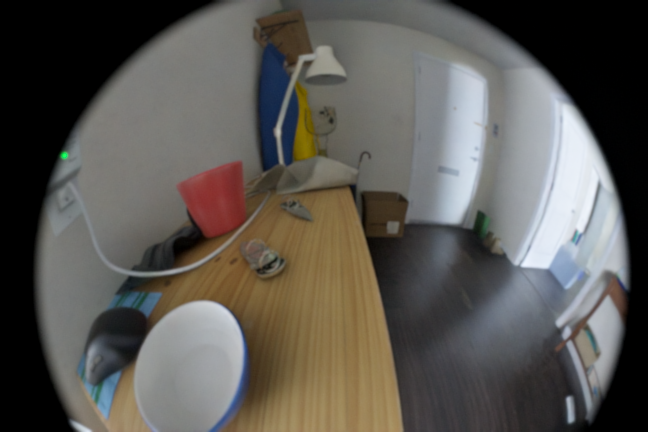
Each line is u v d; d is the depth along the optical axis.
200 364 0.083
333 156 1.549
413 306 1.098
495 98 0.718
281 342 0.106
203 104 0.252
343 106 1.187
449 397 0.638
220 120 0.352
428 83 0.885
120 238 0.150
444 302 1.098
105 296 0.120
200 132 0.290
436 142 1.336
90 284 0.090
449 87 0.850
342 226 0.220
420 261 1.451
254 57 0.347
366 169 1.631
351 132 1.372
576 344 0.355
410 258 1.487
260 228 0.232
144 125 0.120
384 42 0.611
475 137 1.176
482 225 1.634
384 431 0.064
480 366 0.715
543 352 0.606
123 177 0.126
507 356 0.703
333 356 0.099
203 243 0.218
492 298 1.070
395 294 1.187
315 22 0.447
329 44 0.680
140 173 0.162
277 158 0.710
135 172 0.149
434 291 1.182
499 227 1.573
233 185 0.196
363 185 1.753
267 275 0.144
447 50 0.491
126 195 0.145
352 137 1.407
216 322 0.098
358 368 0.092
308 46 0.512
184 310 0.090
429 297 1.144
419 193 1.765
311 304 0.129
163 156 0.205
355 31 0.539
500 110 0.804
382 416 0.070
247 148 0.566
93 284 0.097
